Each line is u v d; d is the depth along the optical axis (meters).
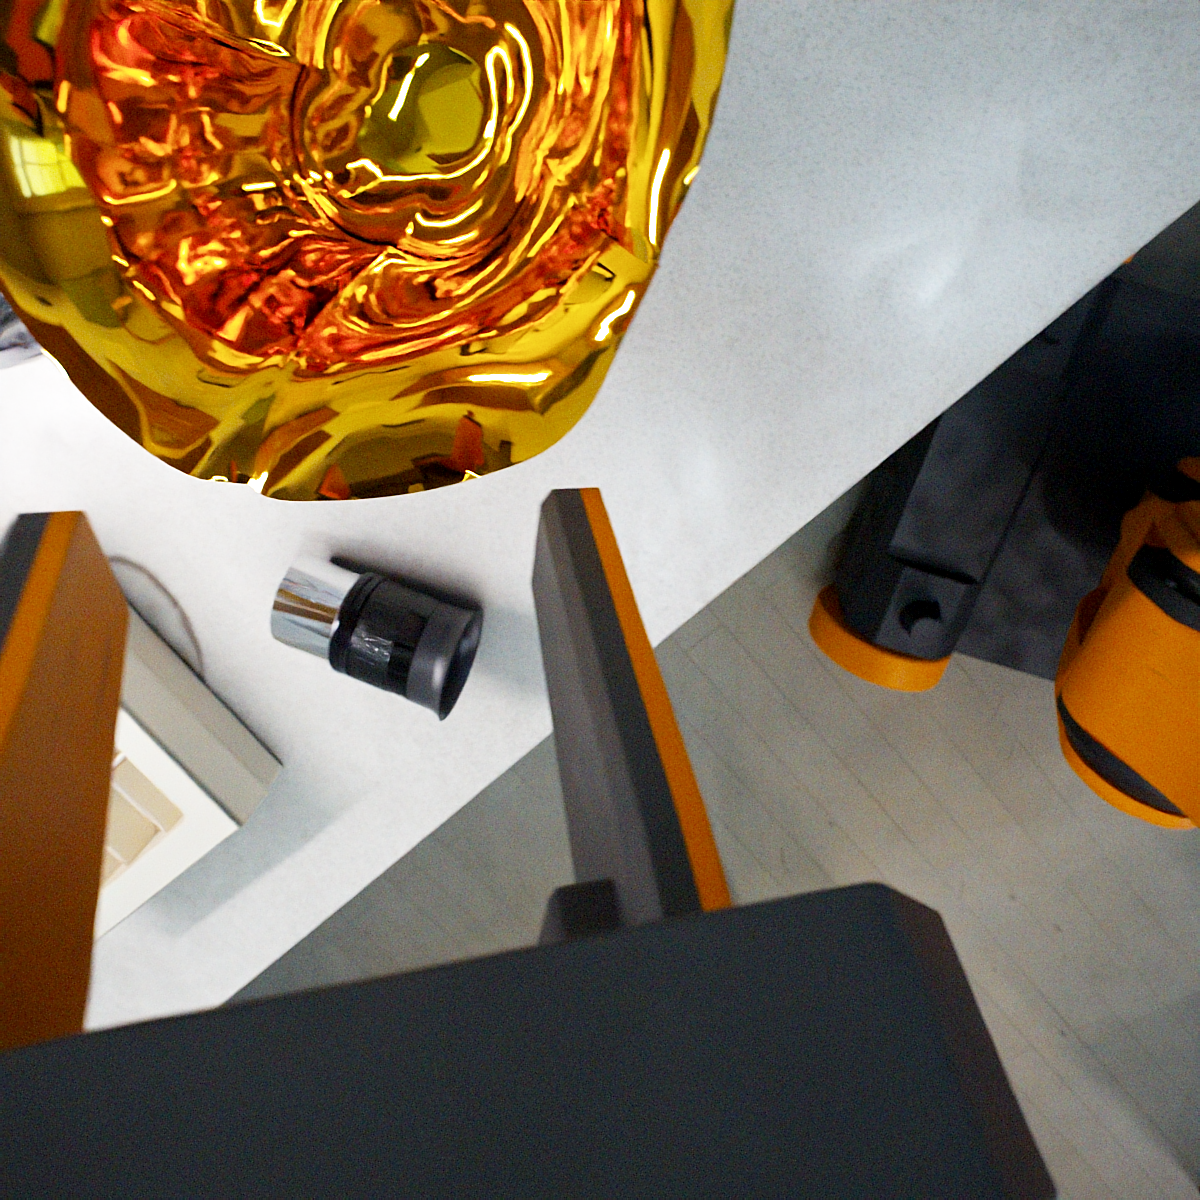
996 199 0.218
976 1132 0.056
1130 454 0.935
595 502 0.110
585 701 0.090
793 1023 0.058
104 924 0.352
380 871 0.363
